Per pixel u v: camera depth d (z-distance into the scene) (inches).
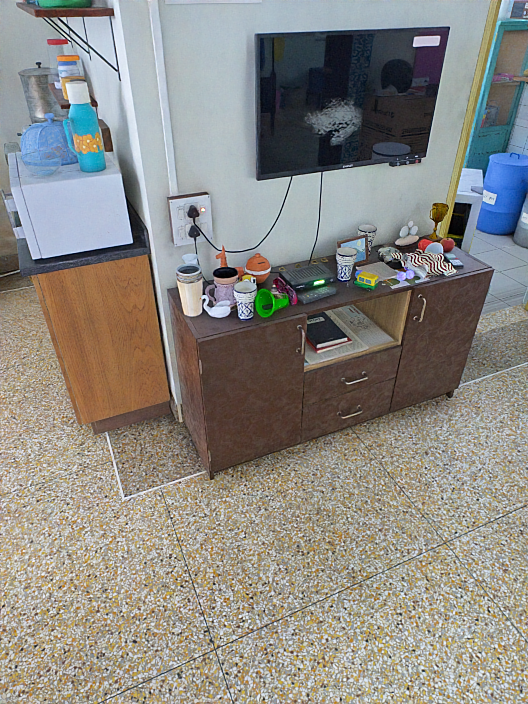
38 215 65.16
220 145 66.12
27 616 62.92
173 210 66.80
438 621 62.15
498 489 78.54
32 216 64.93
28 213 64.65
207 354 64.59
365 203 81.02
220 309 65.92
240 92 63.43
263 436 78.43
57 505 76.54
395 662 58.38
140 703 55.15
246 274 75.12
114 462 83.48
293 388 75.07
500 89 158.62
